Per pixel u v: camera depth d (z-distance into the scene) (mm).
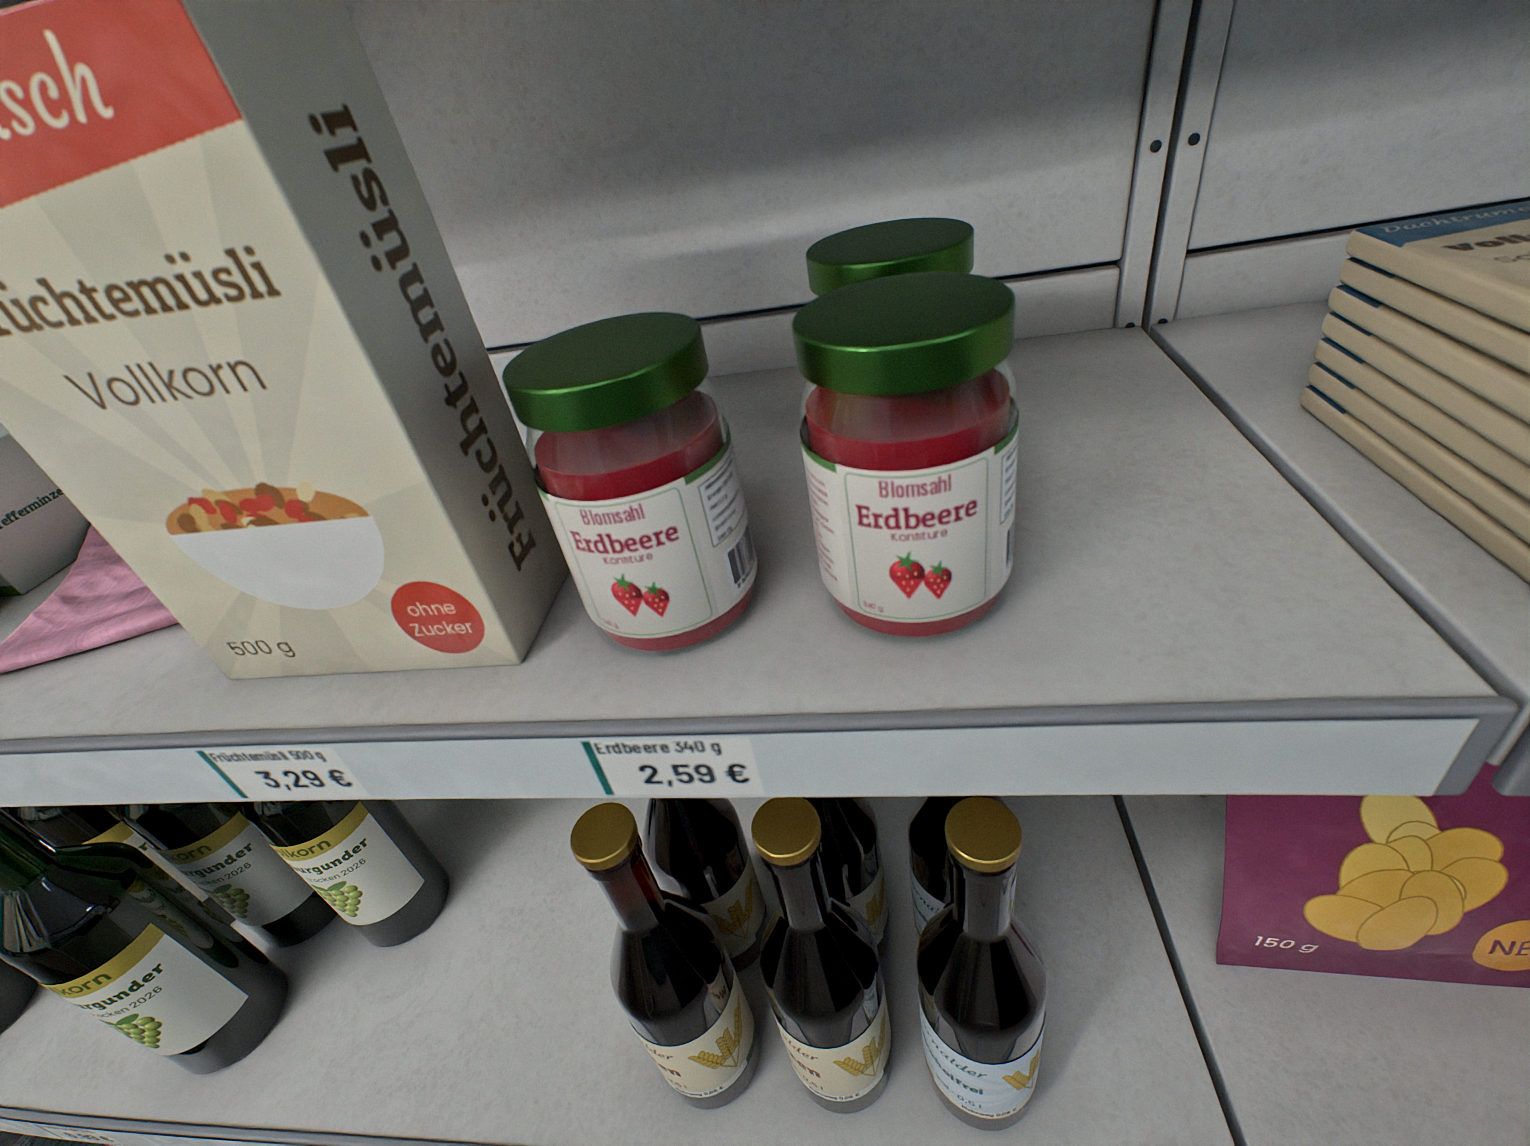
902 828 587
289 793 285
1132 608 249
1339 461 297
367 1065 510
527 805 670
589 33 390
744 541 266
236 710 287
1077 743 217
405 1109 483
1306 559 254
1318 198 400
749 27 380
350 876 521
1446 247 259
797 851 306
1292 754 210
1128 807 569
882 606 243
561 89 407
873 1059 407
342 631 278
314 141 194
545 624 299
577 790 261
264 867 547
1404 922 422
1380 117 376
